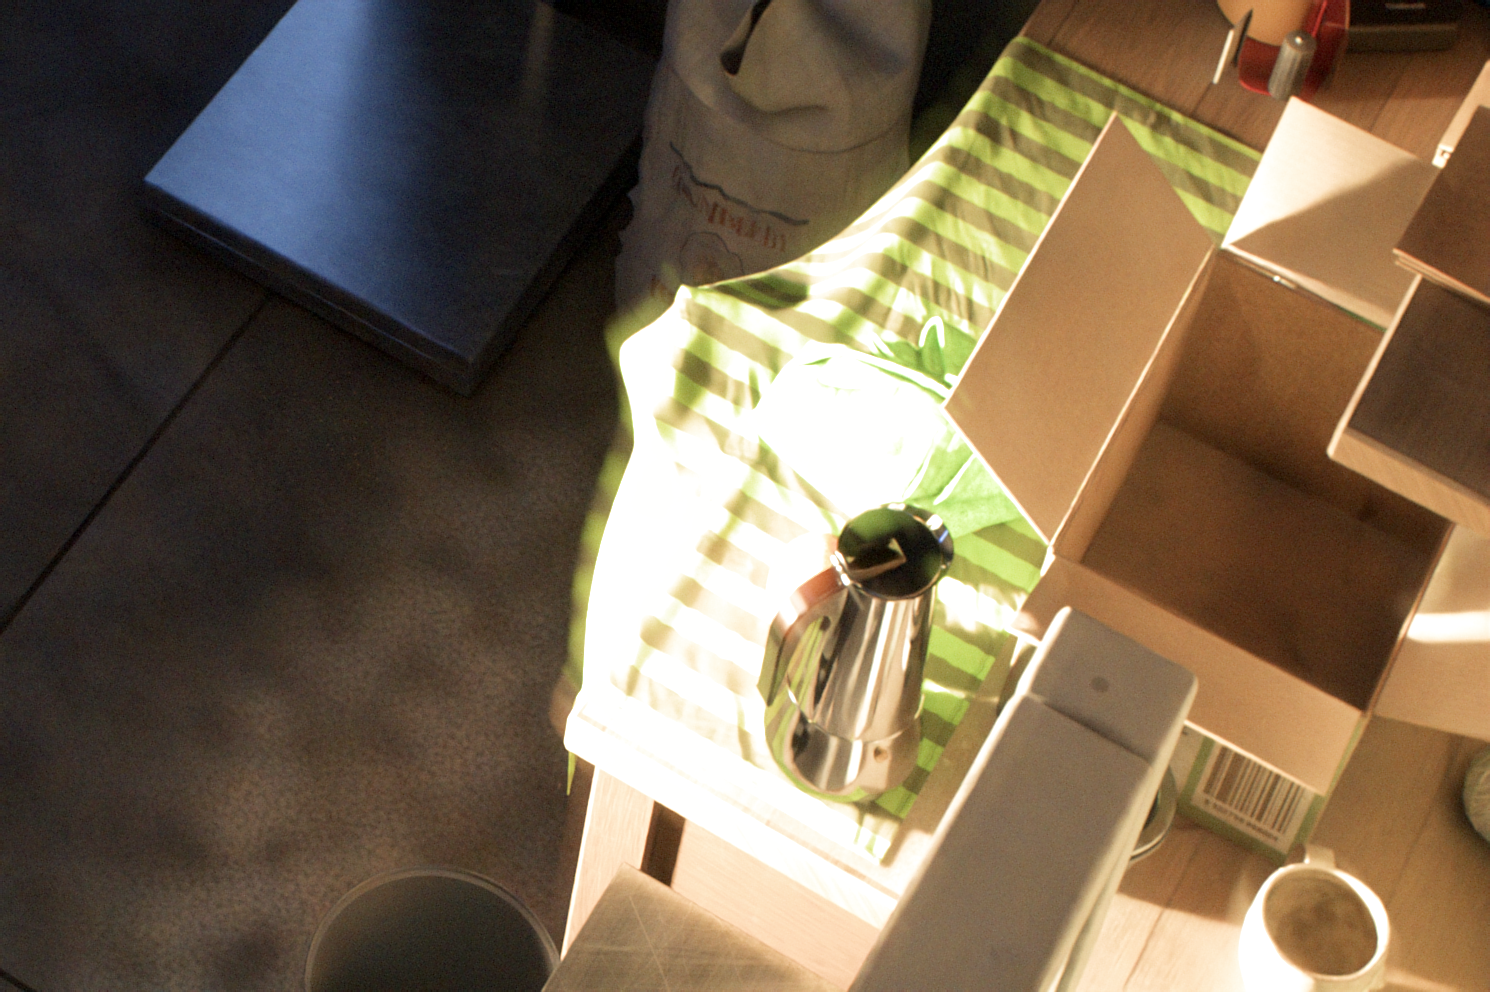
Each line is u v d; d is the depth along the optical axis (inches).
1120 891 88.74
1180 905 88.64
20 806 128.89
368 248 142.34
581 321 145.32
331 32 149.55
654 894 90.41
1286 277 92.22
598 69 149.57
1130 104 105.65
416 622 135.38
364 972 118.96
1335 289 91.90
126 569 135.74
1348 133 92.49
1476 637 84.58
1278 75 105.57
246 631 134.46
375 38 149.56
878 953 67.47
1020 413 86.44
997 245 101.70
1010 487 85.60
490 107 147.68
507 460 140.56
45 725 131.11
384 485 139.28
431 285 141.43
